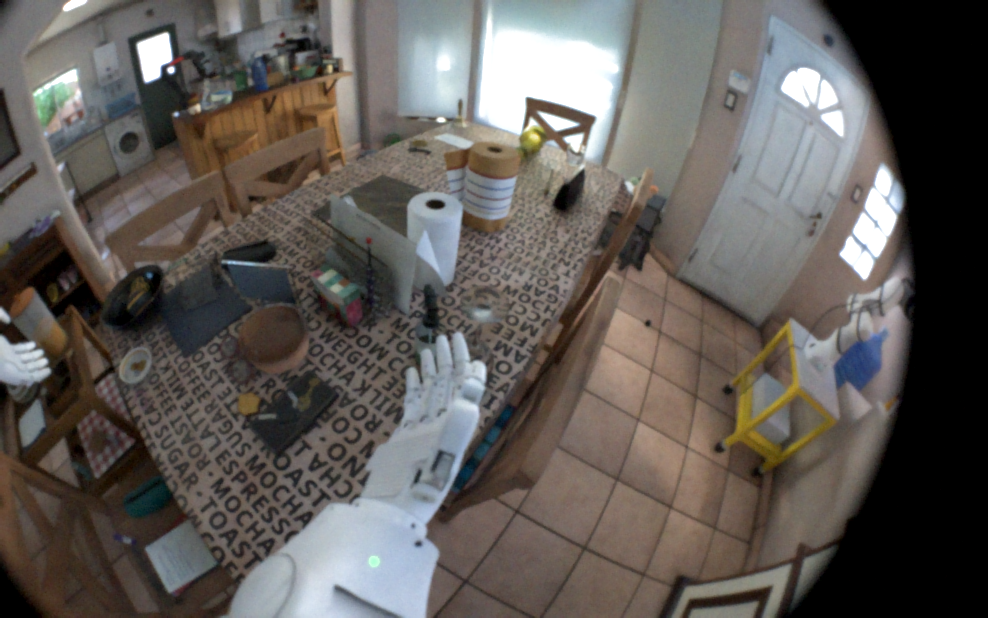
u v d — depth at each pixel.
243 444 0.509
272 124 2.425
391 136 3.228
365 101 2.991
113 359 0.601
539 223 1.014
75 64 2.240
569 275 0.836
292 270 0.841
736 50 0.940
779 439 0.790
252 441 0.516
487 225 0.950
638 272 2.031
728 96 1.147
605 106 2.121
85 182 2.937
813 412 0.701
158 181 3.150
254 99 1.958
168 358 0.625
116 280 1.915
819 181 0.849
